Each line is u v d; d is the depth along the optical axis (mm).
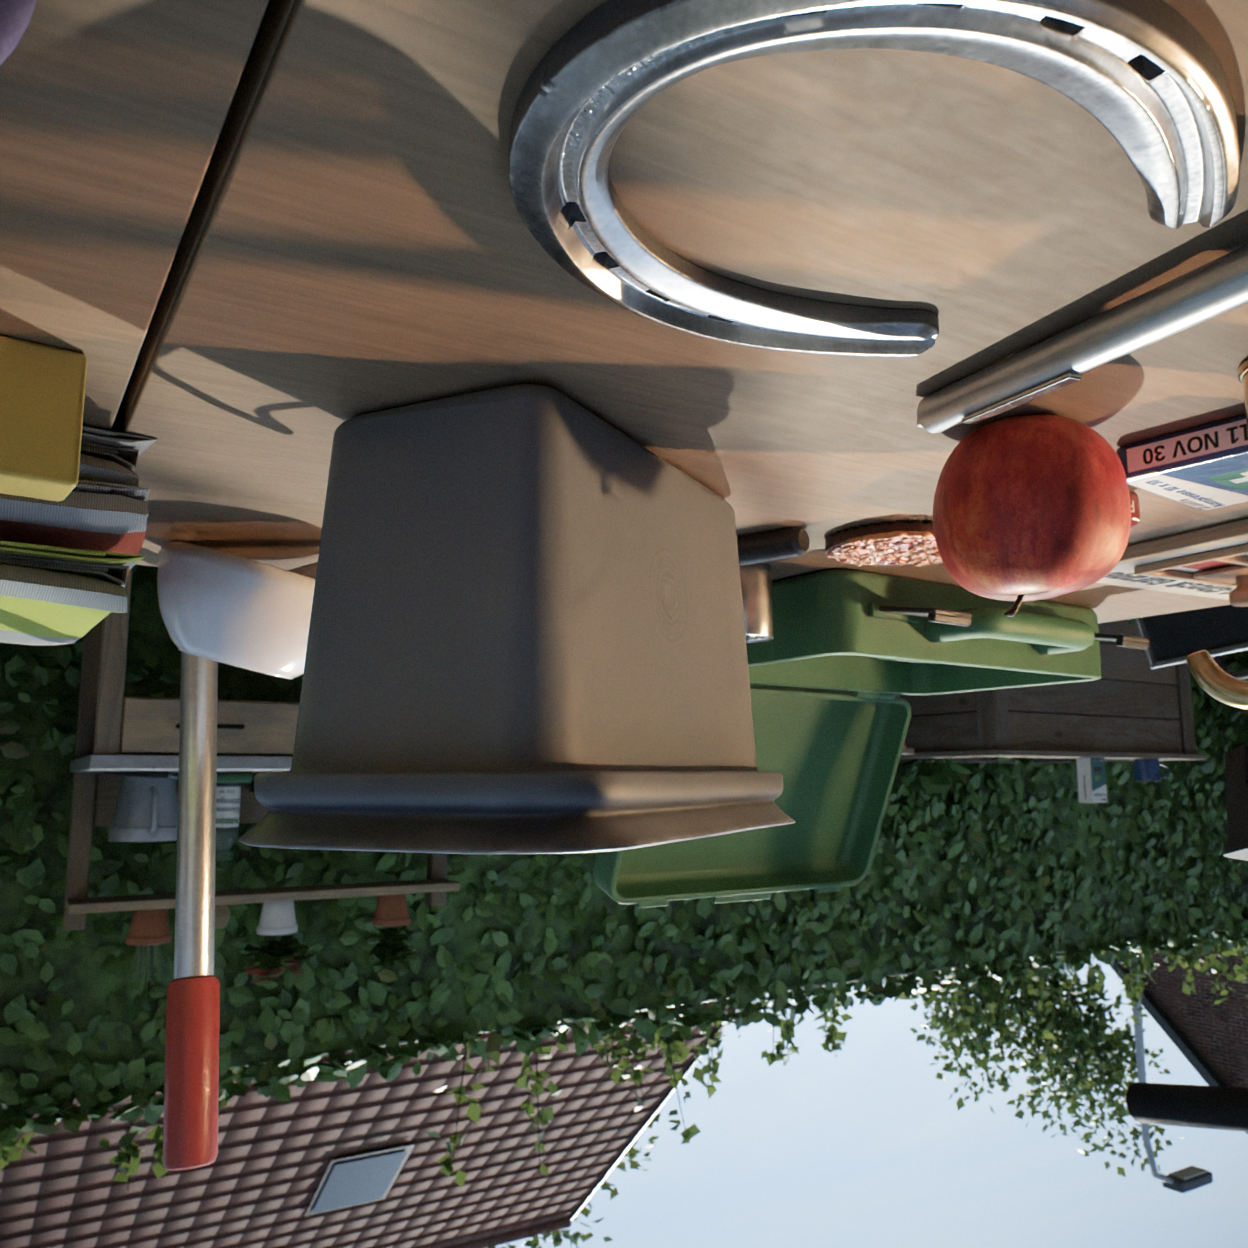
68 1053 2592
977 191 219
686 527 397
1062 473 329
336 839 296
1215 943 5175
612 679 326
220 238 237
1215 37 174
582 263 234
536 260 247
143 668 2758
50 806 2638
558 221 218
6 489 295
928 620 568
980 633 604
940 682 852
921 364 309
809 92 187
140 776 2291
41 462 288
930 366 311
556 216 216
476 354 301
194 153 205
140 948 2493
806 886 865
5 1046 2529
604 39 165
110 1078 2604
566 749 294
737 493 447
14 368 287
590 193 209
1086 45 169
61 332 286
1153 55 166
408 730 305
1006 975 4346
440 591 313
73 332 286
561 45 172
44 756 2644
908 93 188
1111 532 336
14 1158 3487
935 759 3894
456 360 306
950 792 4366
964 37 164
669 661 368
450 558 313
